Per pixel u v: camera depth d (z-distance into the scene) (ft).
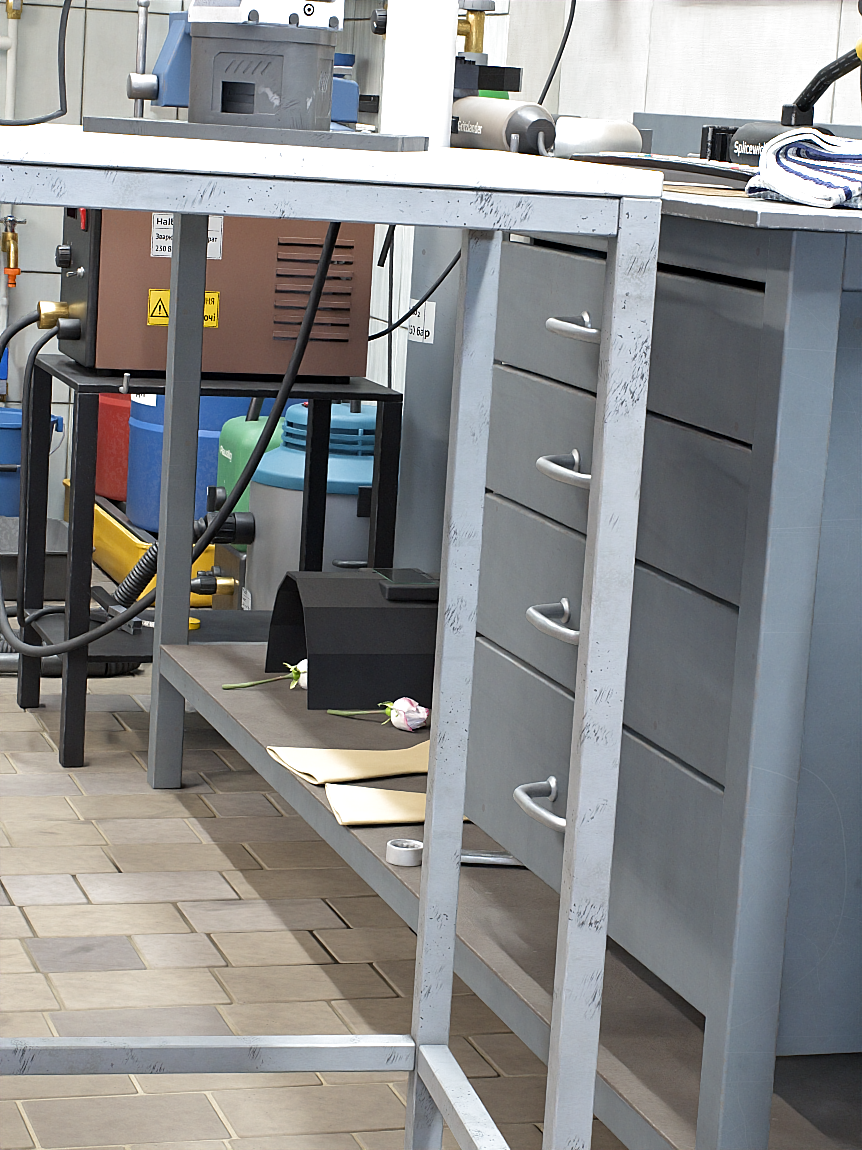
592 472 5.748
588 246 7.337
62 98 6.025
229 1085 8.810
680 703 6.783
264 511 14.961
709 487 6.627
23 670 13.854
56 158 5.354
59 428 18.573
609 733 5.781
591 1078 5.908
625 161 7.542
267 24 5.979
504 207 5.549
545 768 7.688
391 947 10.345
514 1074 9.079
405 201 5.507
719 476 6.572
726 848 6.432
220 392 12.652
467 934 8.304
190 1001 9.592
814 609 6.409
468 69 9.843
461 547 7.079
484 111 9.522
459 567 7.087
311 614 11.270
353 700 11.258
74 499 12.541
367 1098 8.771
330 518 14.772
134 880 11.005
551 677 7.653
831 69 8.965
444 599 7.107
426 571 13.594
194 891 10.907
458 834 7.211
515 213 5.555
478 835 9.438
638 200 5.596
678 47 12.389
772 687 6.299
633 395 5.665
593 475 5.740
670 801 6.837
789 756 6.342
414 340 13.505
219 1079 8.857
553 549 7.643
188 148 5.401
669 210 6.449
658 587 6.923
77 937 10.231
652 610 6.959
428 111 9.432
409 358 13.561
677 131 12.280
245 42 5.986
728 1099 6.452
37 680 13.884
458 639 7.120
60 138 5.351
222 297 12.879
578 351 7.473
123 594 15.076
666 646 6.871
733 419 6.498
